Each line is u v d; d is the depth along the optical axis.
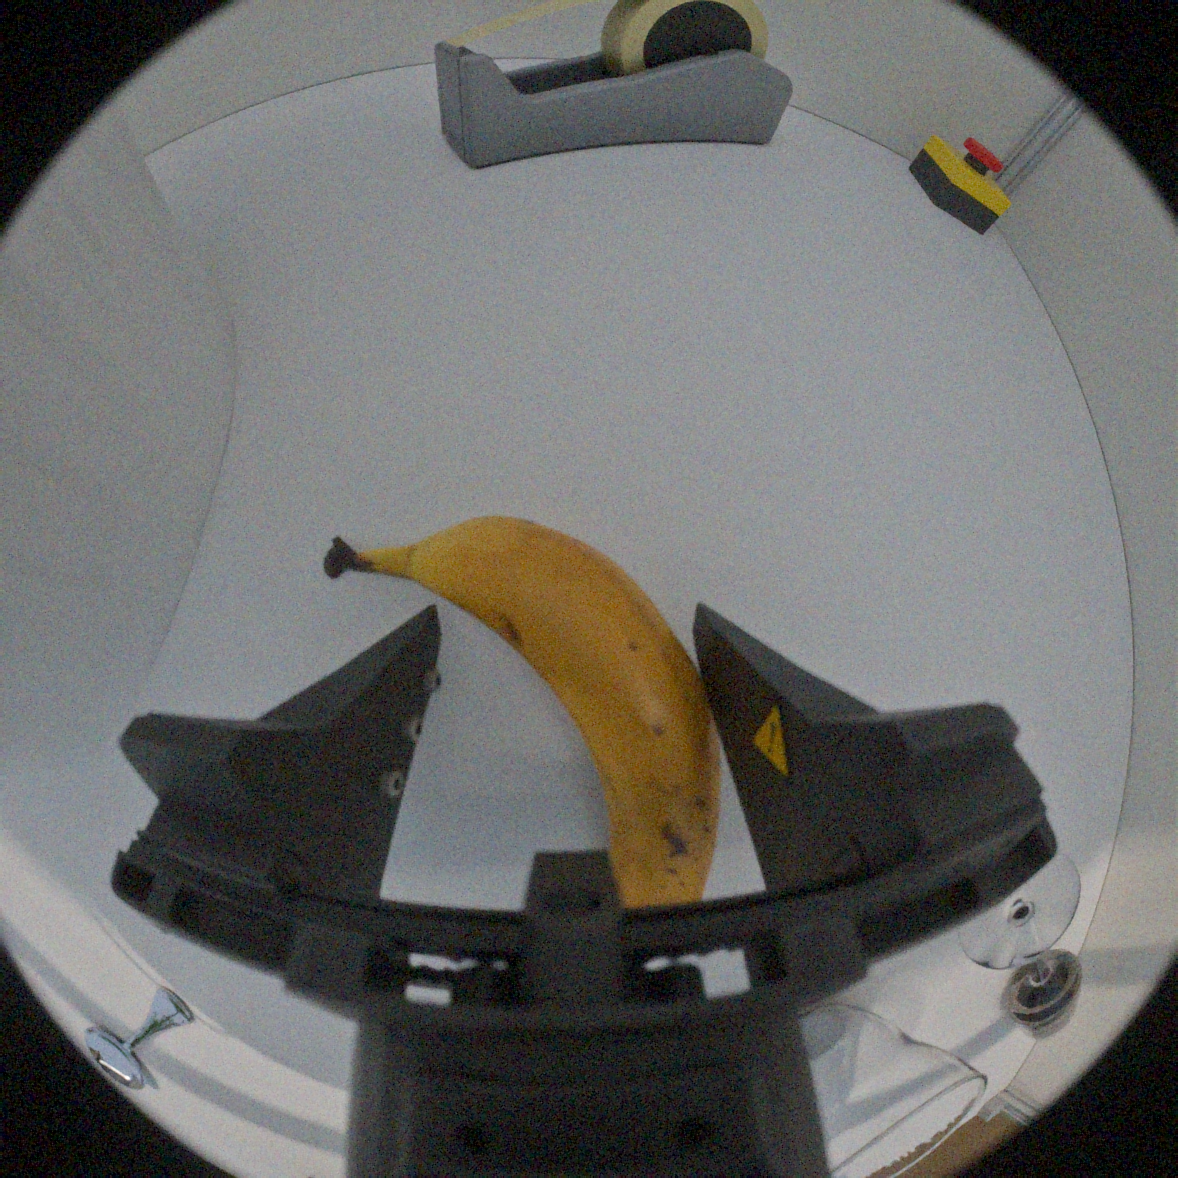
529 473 0.147
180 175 0.164
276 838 0.052
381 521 0.139
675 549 0.148
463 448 0.146
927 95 0.167
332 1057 0.099
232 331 0.141
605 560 0.118
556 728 0.135
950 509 0.167
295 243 0.156
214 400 0.125
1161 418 0.139
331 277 0.154
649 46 0.127
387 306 0.153
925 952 0.132
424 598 0.137
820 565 0.154
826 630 0.150
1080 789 0.156
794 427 0.162
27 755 0.065
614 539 0.147
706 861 0.108
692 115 0.173
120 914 0.094
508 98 0.134
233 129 0.178
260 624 0.129
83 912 0.087
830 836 0.066
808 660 0.147
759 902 0.057
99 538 0.080
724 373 0.163
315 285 0.152
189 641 0.124
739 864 0.133
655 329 0.163
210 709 0.121
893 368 0.177
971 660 0.156
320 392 0.144
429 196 0.167
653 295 0.166
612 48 0.130
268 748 0.054
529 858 0.127
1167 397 0.128
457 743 0.131
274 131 0.177
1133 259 0.111
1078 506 0.188
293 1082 0.091
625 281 0.166
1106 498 0.199
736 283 0.174
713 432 0.157
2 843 0.075
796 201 0.196
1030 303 0.229
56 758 0.084
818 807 0.070
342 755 0.074
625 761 0.108
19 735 0.058
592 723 0.110
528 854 0.127
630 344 0.160
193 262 0.103
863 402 0.170
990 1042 0.120
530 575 0.110
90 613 0.082
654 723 0.106
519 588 0.111
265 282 0.151
